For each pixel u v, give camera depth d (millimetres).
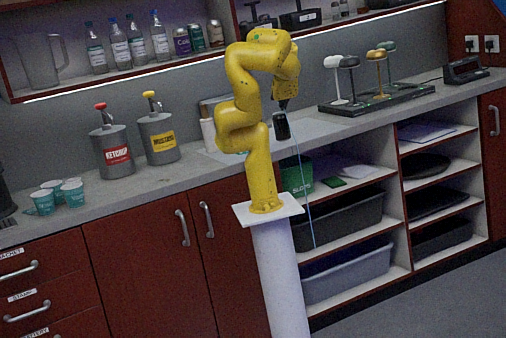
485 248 3348
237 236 2594
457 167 3156
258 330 2726
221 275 2594
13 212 2425
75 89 2493
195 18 2914
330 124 2848
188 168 2584
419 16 3469
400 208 3004
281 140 2705
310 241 2862
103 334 2414
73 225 2282
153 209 2409
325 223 2872
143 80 2854
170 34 2875
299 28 2947
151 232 2423
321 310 2891
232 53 2012
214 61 2988
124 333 2452
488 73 3174
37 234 2233
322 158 3312
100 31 2738
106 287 2384
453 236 3242
